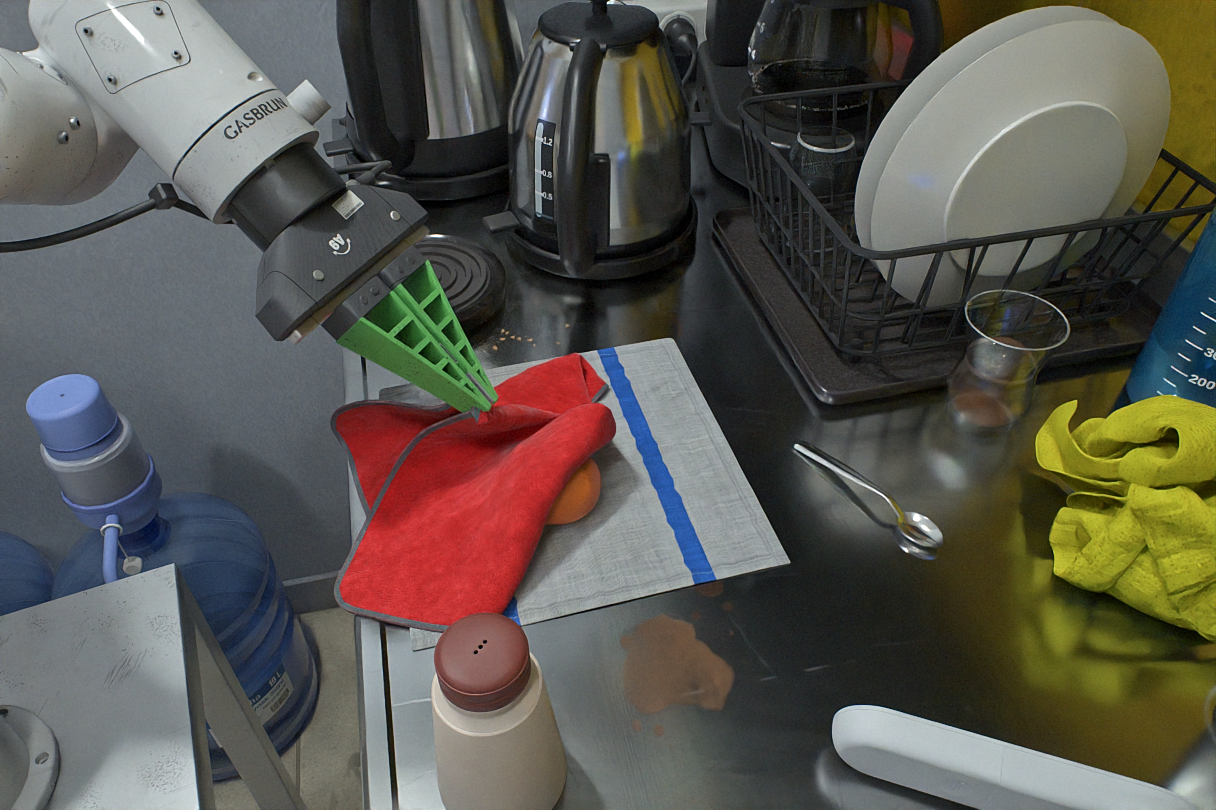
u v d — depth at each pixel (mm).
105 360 1159
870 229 627
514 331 689
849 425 611
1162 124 594
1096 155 575
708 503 559
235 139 452
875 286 670
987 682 470
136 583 743
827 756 441
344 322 485
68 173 457
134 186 1020
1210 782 431
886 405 626
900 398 631
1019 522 548
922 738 406
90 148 469
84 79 451
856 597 509
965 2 935
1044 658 480
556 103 662
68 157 449
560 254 652
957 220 584
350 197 502
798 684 469
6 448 1213
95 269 1075
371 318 518
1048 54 534
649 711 458
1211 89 671
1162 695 464
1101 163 581
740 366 657
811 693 466
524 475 515
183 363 1190
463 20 748
